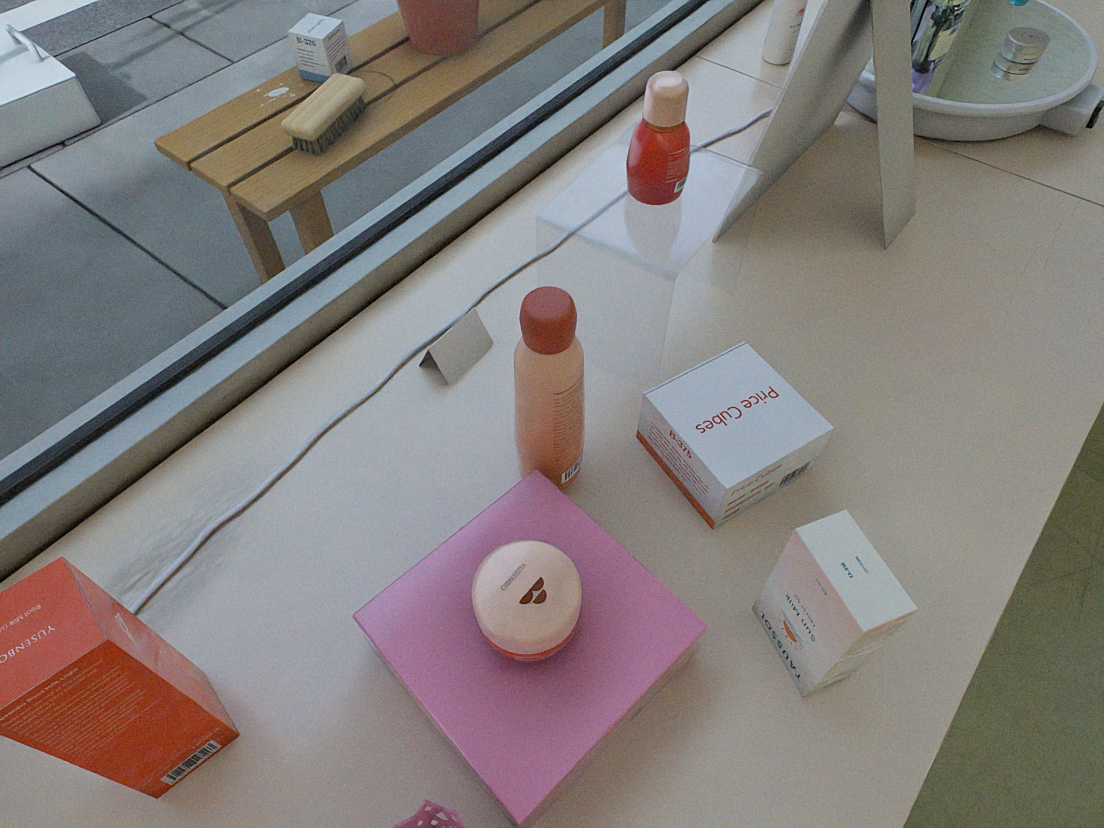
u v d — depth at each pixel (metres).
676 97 0.505
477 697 0.444
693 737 0.477
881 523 0.566
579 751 0.426
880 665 0.504
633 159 0.547
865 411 0.628
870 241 0.753
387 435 0.617
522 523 0.512
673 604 0.477
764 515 0.571
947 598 0.531
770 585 0.485
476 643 0.463
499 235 0.763
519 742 0.429
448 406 0.634
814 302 0.703
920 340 0.674
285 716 0.487
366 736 0.479
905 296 0.707
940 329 0.682
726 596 0.533
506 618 0.420
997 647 1.115
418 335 0.682
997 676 1.090
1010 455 0.602
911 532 0.562
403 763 0.470
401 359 0.659
